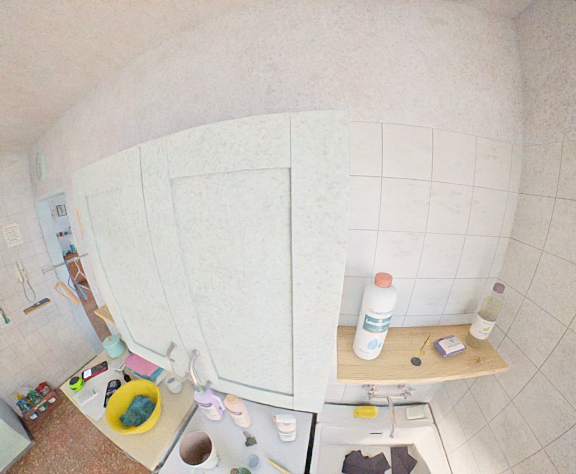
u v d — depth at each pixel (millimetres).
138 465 700
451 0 239
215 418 664
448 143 392
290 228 248
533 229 316
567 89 151
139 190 276
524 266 343
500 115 321
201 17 376
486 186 393
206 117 506
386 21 320
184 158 242
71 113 622
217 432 618
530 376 244
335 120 192
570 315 186
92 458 609
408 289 532
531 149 296
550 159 244
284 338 307
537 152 279
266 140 214
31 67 261
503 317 395
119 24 298
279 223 249
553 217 253
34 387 786
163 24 363
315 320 273
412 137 413
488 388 369
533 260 313
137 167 264
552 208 254
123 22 297
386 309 403
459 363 376
